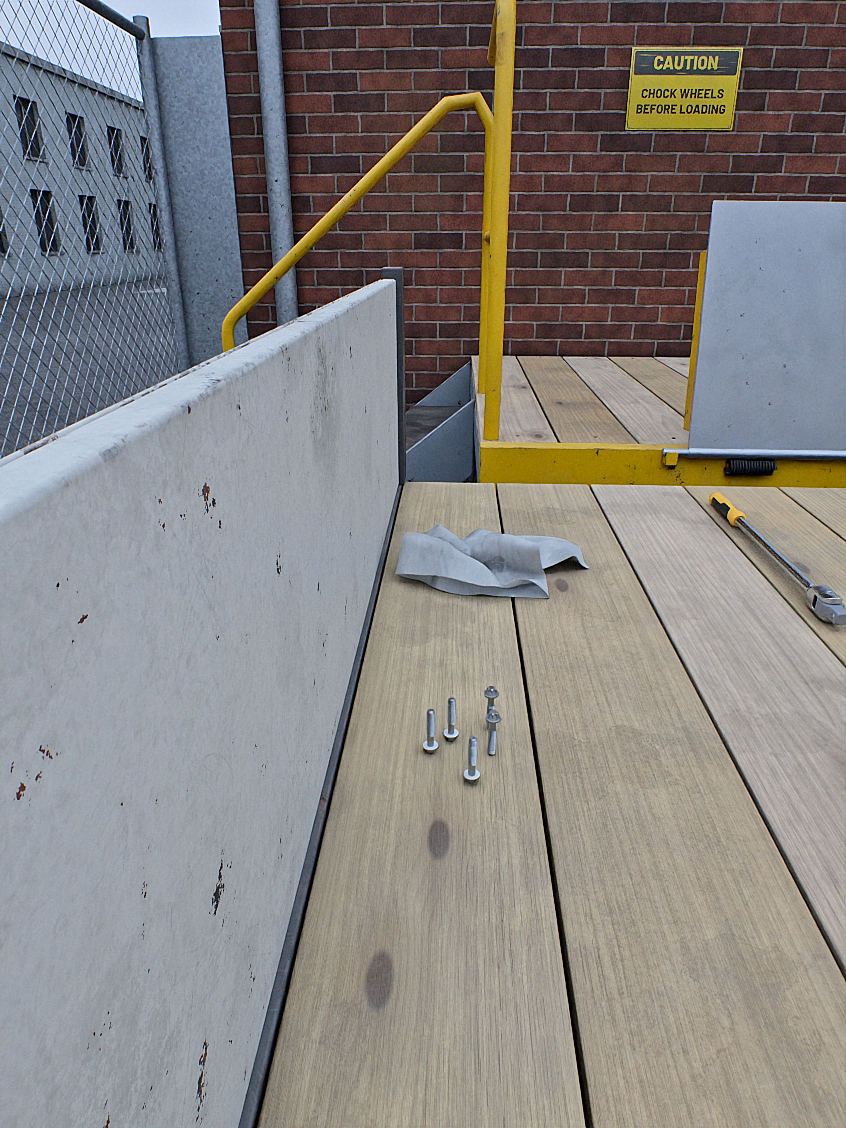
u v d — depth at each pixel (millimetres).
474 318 3090
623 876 560
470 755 646
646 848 586
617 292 3016
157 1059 279
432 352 3158
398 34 2680
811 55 2634
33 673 194
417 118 2792
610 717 750
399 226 2956
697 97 2710
